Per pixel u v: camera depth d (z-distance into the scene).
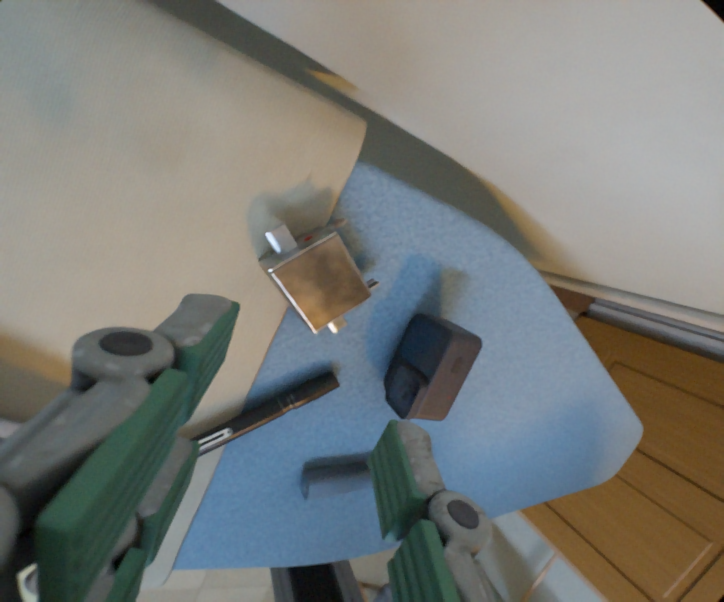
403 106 0.243
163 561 0.271
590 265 0.511
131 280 0.198
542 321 0.321
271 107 0.190
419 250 0.255
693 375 1.223
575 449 0.415
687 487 1.124
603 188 0.245
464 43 0.156
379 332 0.268
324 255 0.200
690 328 1.313
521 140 0.224
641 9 0.107
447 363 0.232
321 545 0.329
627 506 1.233
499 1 0.127
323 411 0.276
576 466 0.429
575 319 1.653
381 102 0.250
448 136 0.263
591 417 0.403
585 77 0.147
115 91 0.167
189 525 0.271
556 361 0.347
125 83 0.166
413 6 0.146
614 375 1.429
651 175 0.203
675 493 1.142
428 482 0.090
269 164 0.201
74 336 0.199
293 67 0.248
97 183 0.178
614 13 0.113
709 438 1.130
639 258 0.377
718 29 0.099
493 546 1.839
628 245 0.349
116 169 0.179
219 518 0.279
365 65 0.208
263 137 0.193
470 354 0.236
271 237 0.198
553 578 1.561
